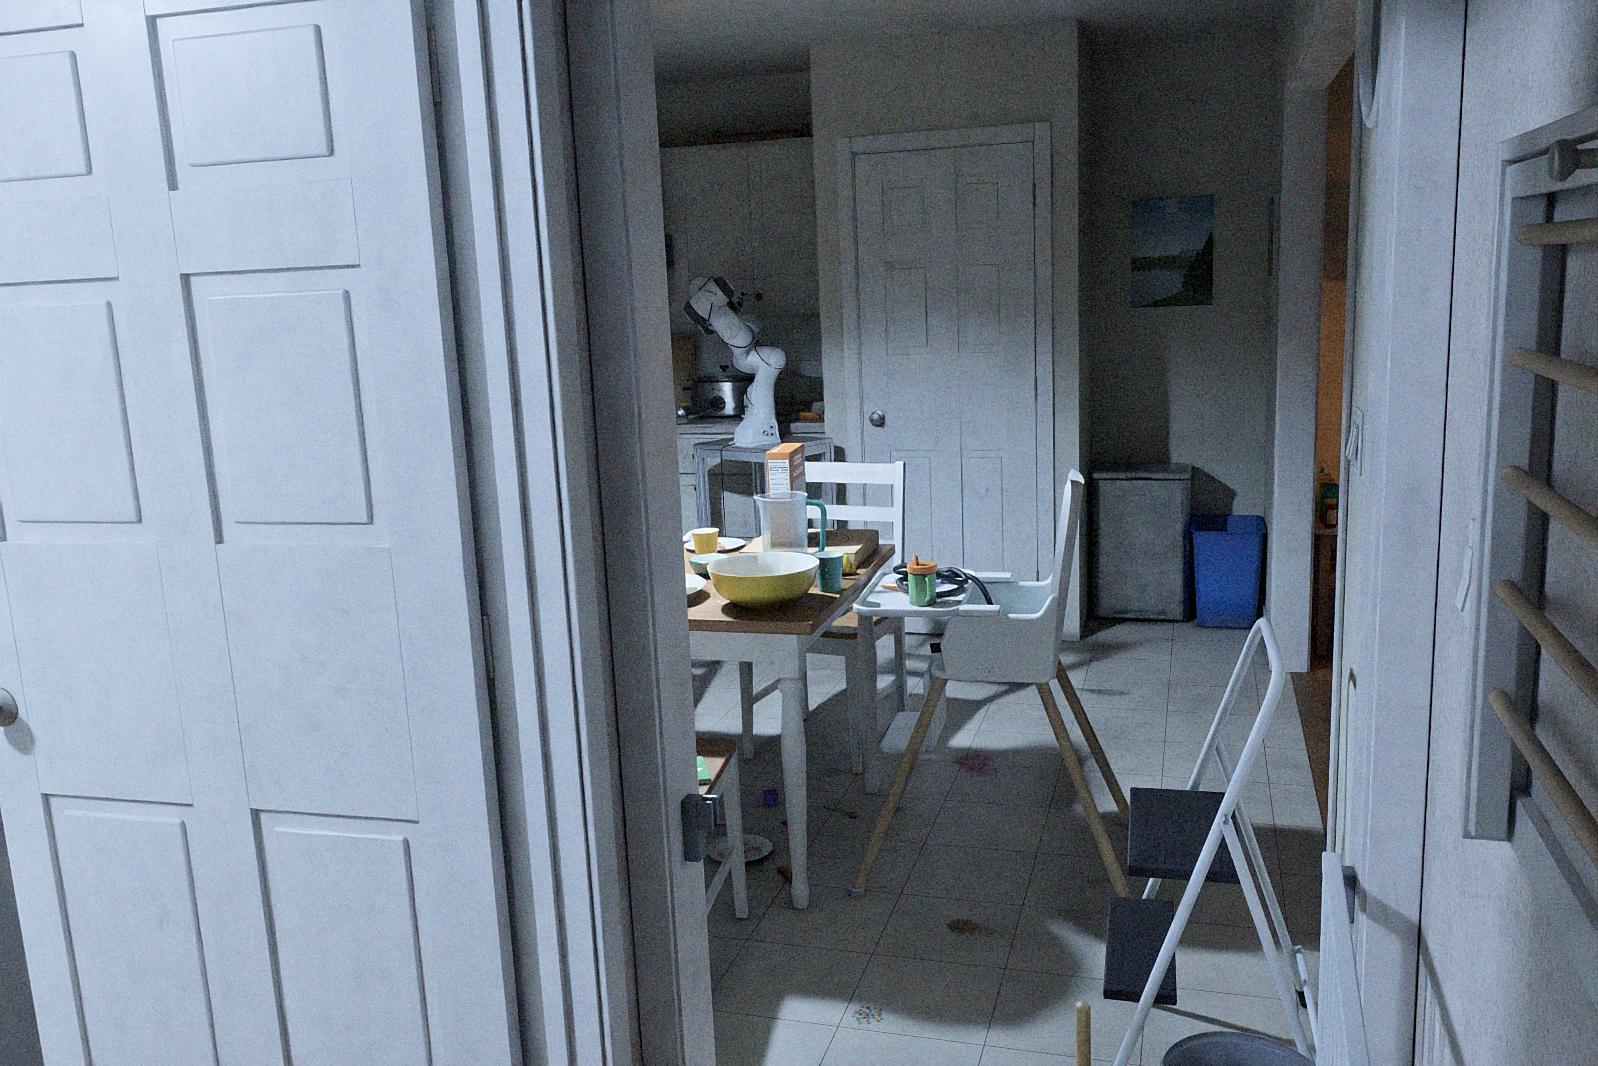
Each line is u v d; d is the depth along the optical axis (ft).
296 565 6.058
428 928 6.313
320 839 6.346
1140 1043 8.637
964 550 18.154
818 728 14.915
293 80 5.595
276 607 6.133
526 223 5.565
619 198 5.870
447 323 5.680
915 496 18.183
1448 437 5.028
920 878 11.123
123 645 6.407
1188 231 18.426
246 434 6.003
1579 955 3.095
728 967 9.828
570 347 5.774
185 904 6.644
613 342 6.013
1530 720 3.724
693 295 17.305
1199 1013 8.949
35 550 6.432
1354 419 7.930
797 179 18.922
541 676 5.982
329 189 5.638
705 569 11.558
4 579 6.517
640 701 6.340
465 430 5.870
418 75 5.442
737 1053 8.732
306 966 6.522
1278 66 16.875
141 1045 6.911
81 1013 7.002
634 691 6.339
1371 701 5.379
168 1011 6.816
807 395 20.565
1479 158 4.538
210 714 6.352
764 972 9.734
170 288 5.939
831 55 17.324
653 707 6.326
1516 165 3.340
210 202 5.801
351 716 6.144
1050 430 17.400
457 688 5.964
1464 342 4.750
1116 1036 8.728
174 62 5.750
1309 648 16.060
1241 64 17.877
